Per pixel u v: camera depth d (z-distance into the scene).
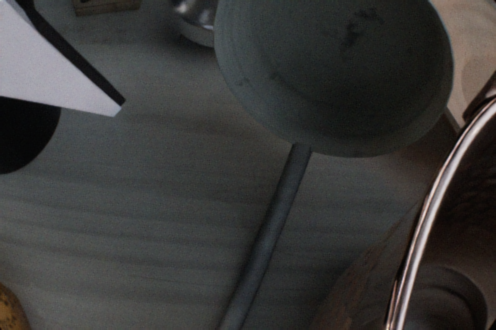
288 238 0.187
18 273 0.170
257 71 0.179
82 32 0.238
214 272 0.178
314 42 0.184
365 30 0.175
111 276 0.175
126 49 0.231
